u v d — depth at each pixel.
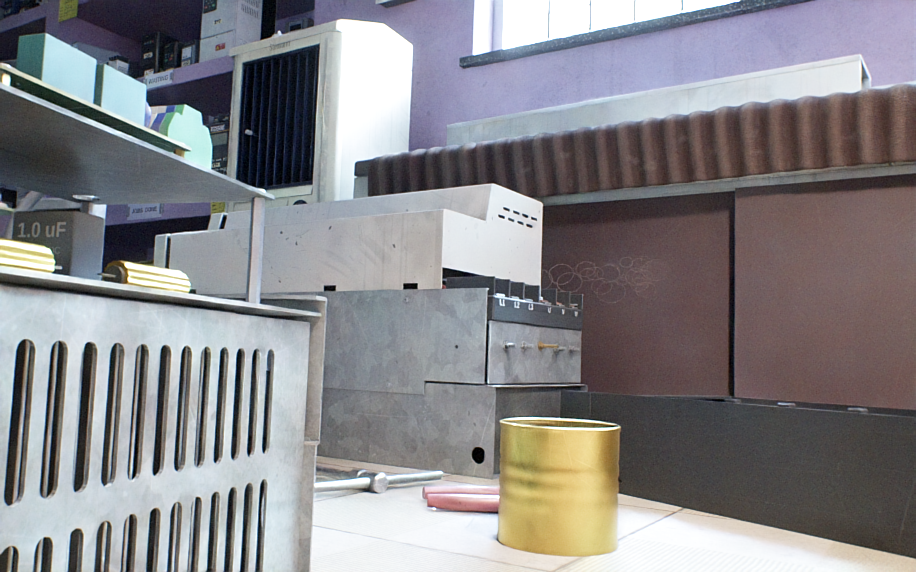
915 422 0.663
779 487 0.760
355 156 1.862
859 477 0.698
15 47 3.674
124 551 0.369
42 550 0.329
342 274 1.173
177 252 1.398
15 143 0.363
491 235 1.183
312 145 1.830
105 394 0.323
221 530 0.405
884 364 1.122
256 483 0.437
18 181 0.449
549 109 1.520
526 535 0.631
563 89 1.964
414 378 1.081
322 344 0.498
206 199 0.482
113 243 3.444
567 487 0.624
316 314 0.492
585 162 1.364
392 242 1.125
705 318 1.283
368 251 1.149
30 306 0.285
